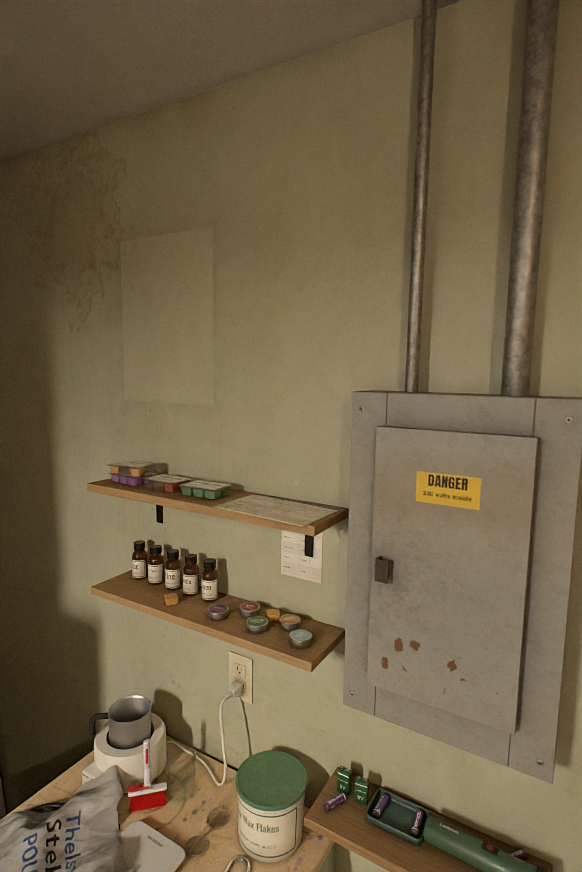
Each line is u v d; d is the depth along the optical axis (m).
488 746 0.834
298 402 1.063
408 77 0.885
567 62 0.765
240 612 1.102
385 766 1.043
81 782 1.197
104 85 1.093
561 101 0.774
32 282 1.481
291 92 1.001
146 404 1.292
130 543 1.376
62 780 1.202
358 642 0.939
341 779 1.031
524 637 0.788
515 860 0.851
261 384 1.106
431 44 0.816
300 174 1.009
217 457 1.190
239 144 1.074
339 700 1.084
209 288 1.153
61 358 1.448
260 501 1.061
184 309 1.197
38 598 1.627
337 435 1.024
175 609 1.131
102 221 1.308
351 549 0.927
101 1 0.845
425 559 0.832
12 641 1.732
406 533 0.844
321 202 0.992
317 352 1.028
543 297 0.812
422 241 0.854
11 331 1.558
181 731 1.346
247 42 0.943
